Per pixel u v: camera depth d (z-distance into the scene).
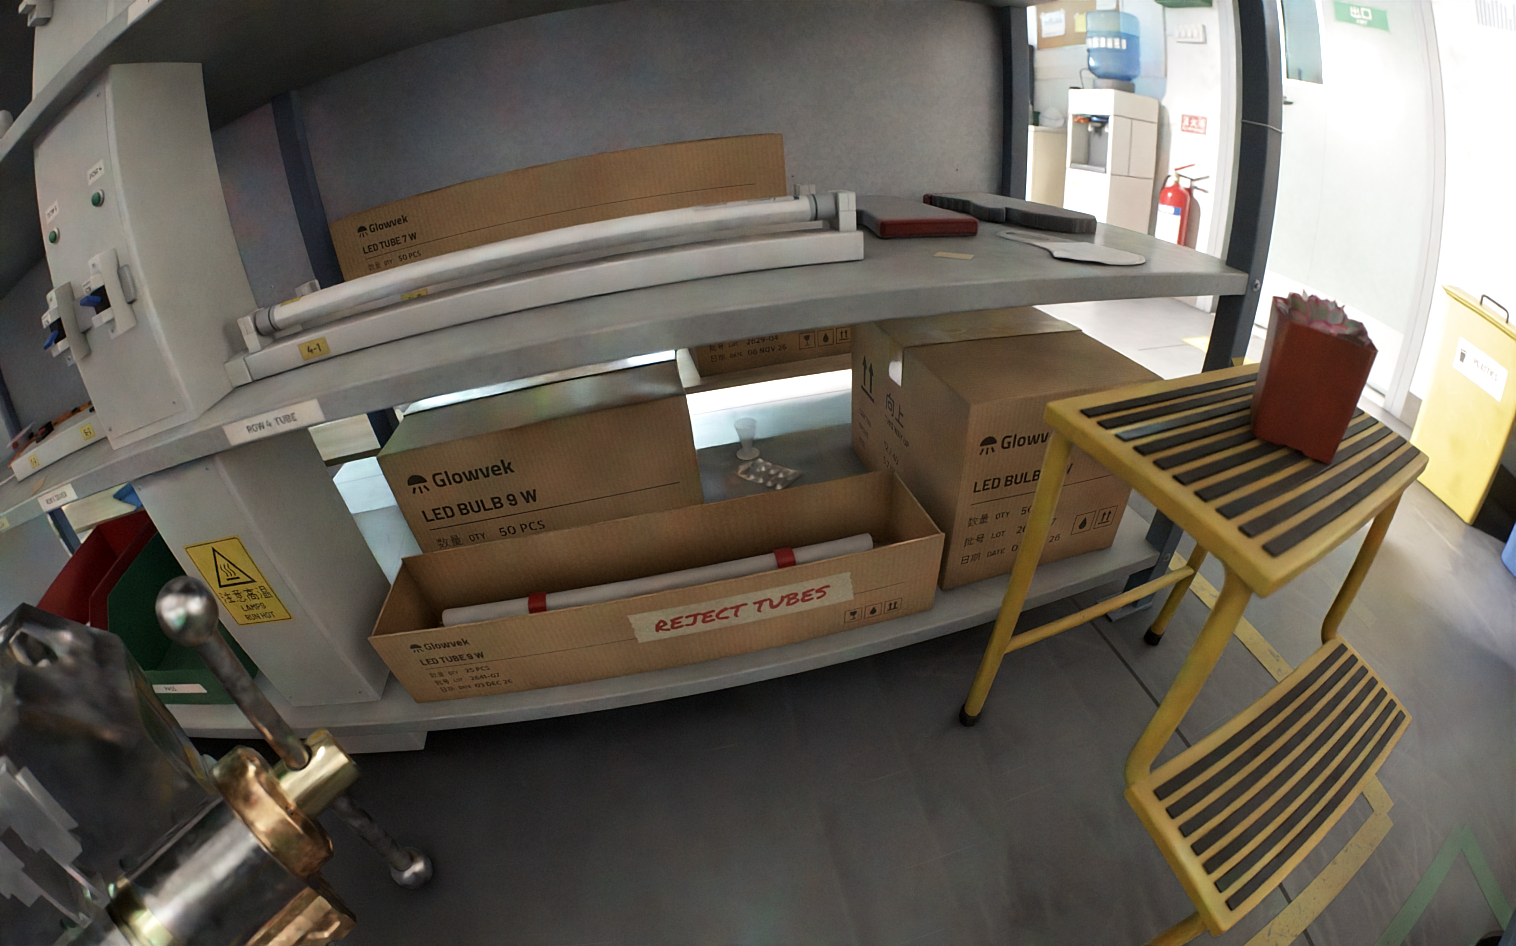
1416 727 0.407
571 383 0.761
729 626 0.628
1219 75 1.485
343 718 0.590
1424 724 0.400
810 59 0.748
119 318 0.293
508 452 0.677
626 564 0.738
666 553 0.741
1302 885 0.338
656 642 0.621
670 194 0.661
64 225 0.236
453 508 0.701
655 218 0.471
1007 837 0.530
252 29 0.317
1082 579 0.692
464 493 0.693
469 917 0.487
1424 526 0.734
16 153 0.148
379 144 0.685
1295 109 1.274
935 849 0.535
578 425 0.680
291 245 0.725
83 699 0.182
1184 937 0.268
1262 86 0.355
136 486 0.392
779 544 0.770
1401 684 0.483
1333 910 0.280
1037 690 0.694
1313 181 1.341
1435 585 0.596
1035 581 0.702
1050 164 2.358
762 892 0.518
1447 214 0.684
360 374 0.392
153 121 0.273
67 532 0.812
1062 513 0.673
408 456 0.649
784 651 0.658
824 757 0.659
